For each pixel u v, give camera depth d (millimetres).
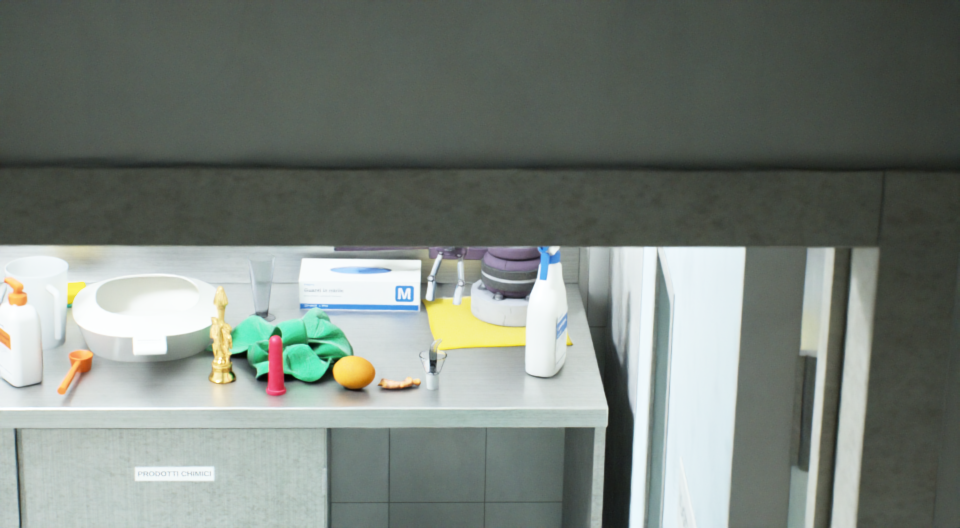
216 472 4256
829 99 1602
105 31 1563
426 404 4232
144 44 1567
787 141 1612
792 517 2761
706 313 2089
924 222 1630
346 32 1570
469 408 4223
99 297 4587
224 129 1590
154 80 1576
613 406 4718
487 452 4950
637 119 1601
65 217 1600
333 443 4926
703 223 1623
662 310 2589
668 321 2594
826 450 1785
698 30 1581
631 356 4406
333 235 1613
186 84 1578
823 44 1589
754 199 1618
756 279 1833
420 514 4993
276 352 4229
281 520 4296
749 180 1613
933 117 1610
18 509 4266
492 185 1606
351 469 4949
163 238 1608
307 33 1569
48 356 4404
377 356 4434
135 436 4224
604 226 1620
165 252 4745
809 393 1861
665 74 1591
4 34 1560
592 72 1588
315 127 1593
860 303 1694
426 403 4236
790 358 1857
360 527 4998
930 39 1591
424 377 4346
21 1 1553
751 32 1583
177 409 4197
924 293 1649
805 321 2682
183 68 1574
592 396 4279
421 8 1567
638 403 2781
